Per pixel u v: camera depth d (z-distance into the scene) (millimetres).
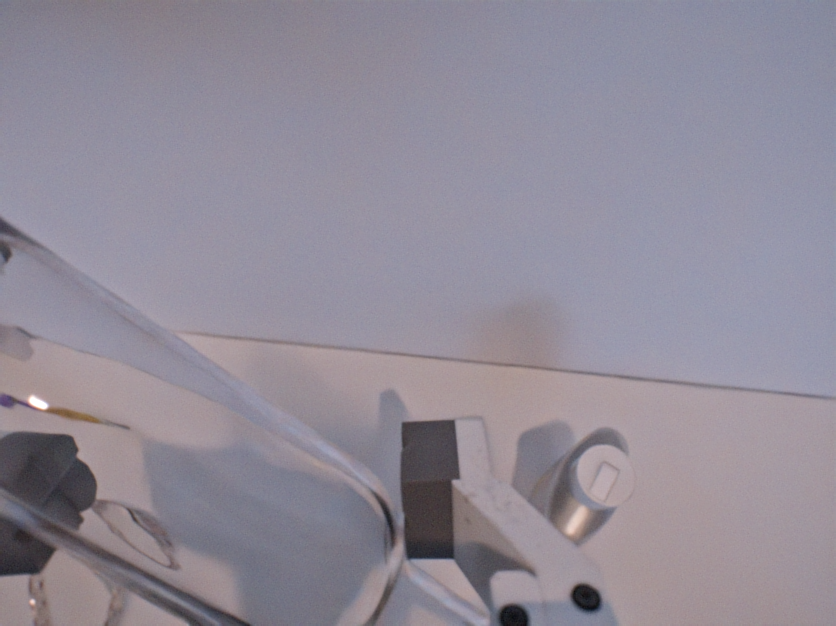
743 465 366
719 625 328
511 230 247
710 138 186
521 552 73
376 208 243
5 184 261
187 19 167
